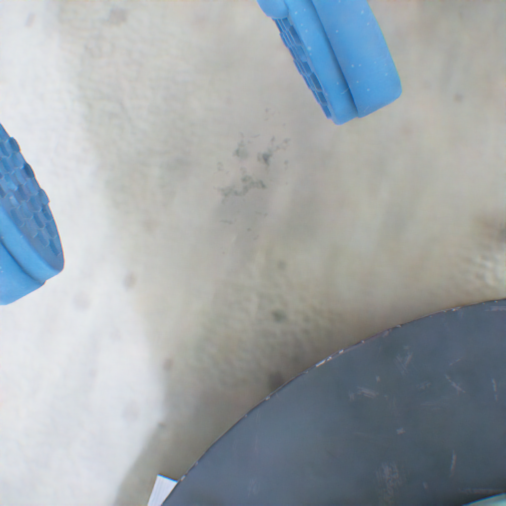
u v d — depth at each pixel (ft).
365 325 1.879
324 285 1.902
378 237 1.903
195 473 1.711
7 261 0.492
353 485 1.671
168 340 1.926
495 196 1.884
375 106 0.503
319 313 1.895
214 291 1.929
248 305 1.916
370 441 1.679
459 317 1.693
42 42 2.068
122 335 1.940
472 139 1.908
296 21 0.459
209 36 2.017
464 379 1.674
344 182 1.929
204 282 1.935
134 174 1.990
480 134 1.908
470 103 1.920
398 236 1.898
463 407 1.667
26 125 2.041
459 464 1.652
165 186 1.977
